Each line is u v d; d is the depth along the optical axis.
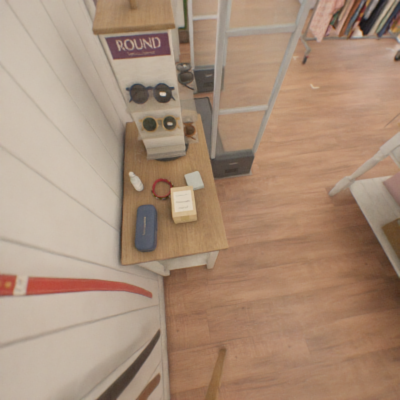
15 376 0.282
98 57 0.783
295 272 1.411
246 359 1.187
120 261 0.717
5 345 0.277
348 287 1.367
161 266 1.139
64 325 0.392
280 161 1.856
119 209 0.779
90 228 0.542
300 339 1.232
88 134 0.607
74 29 0.612
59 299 0.388
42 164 0.394
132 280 0.813
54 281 0.300
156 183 0.814
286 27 0.818
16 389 0.281
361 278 1.393
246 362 1.181
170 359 1.187
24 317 0.308
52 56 0.478
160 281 1.293
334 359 1.187
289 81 2.402
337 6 2.023
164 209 0.768
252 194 1.696
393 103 2.223
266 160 1.861
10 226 0.306
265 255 1.464
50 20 0.491
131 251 0.695
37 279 0.269
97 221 0.587
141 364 0.617
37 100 0.405
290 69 2.513
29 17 0.416
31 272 0.333
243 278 1.392
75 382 0.400
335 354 1.198
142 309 0.892
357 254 1.468
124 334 0.664
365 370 1.164
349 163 1.846
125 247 0.701
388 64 2.564
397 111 2.164
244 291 1.355
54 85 0.470
